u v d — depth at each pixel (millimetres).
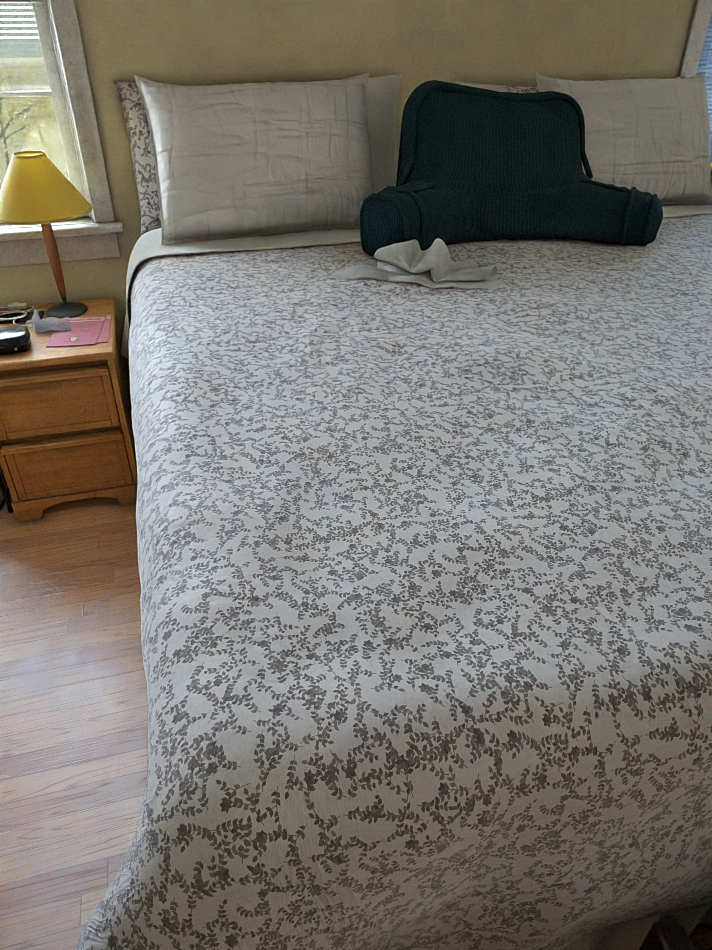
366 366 1357
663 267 1853
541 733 708
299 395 1260
